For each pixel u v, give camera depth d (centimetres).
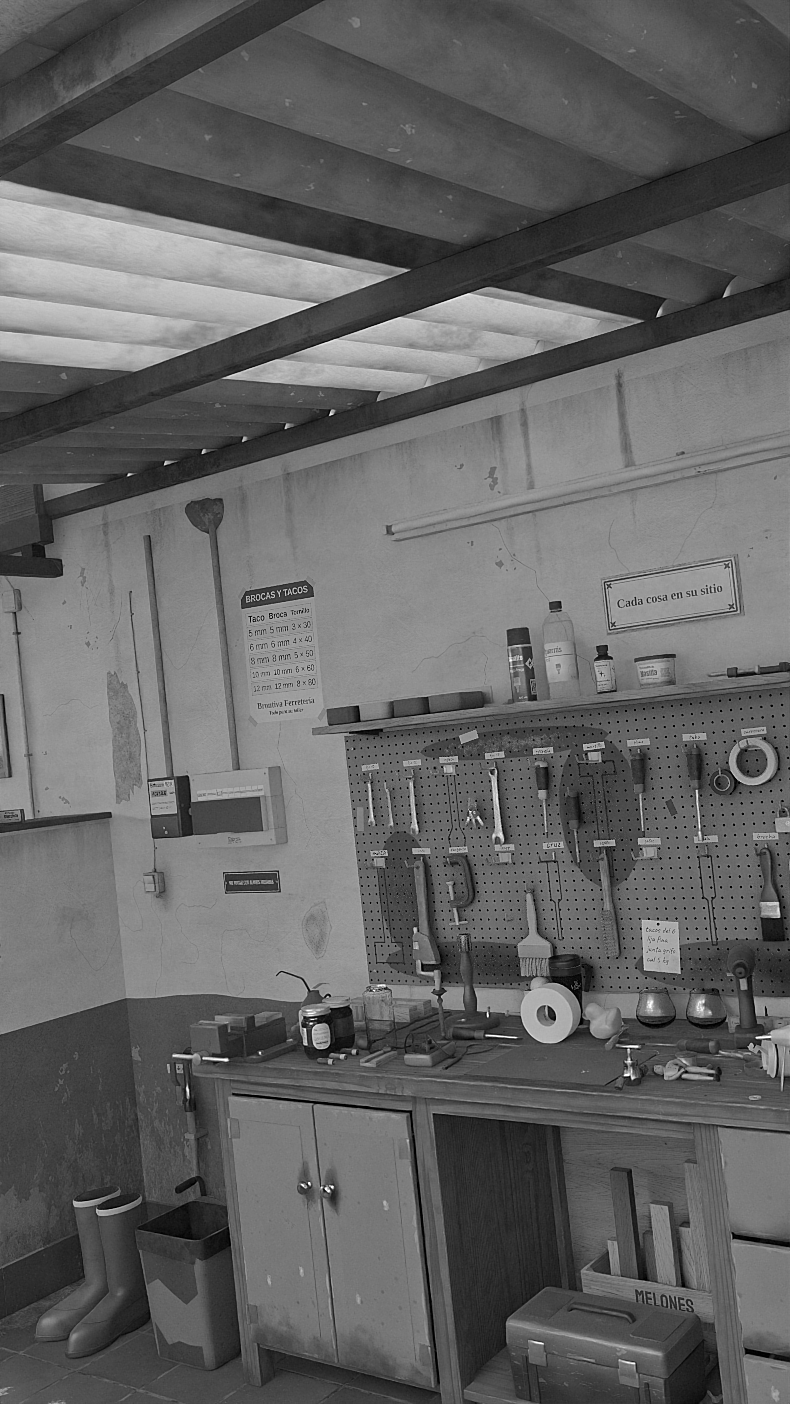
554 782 347.0
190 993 433.7
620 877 336.5
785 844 310.6
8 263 206.8
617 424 335.2
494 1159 326.1
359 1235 315.0
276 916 410.0
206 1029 325.2
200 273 220.1
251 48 147.6
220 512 415.6
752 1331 257.3
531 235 220.9
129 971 450.9
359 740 385.2
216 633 421.1
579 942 344.2
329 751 395.1
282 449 391.2
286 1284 329.6
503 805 356.6
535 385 349.0
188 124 164.9
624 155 194.8
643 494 331.7
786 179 198.0
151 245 208.3
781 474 310.6
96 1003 441.5
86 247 198.6
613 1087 275.4
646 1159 334.3
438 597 369.7
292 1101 328.2
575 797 340.8
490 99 164.1
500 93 163.8
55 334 241.8
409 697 375.2
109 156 174.7
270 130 175.2
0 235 186.1
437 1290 304.6
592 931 341.8
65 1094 427.3
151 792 432.0
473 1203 316.8
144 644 440.9
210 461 408.4
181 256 214.4
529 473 351.0
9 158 140.1
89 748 459.1
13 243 188.9
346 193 194.1
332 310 246.6
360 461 384.4
